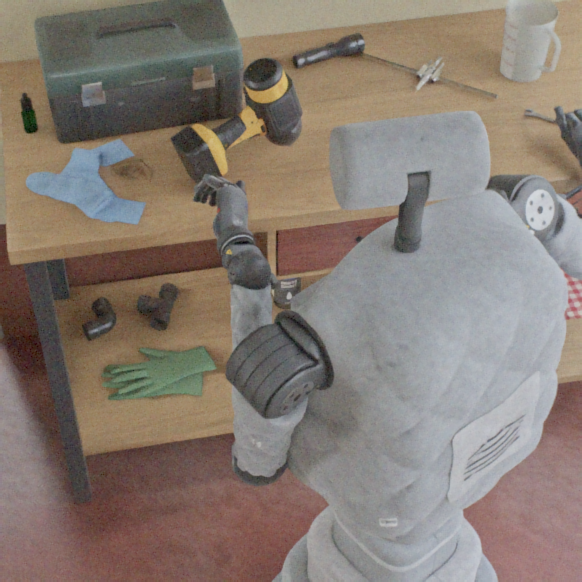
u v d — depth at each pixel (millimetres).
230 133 2285
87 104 2358
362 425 1609
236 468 1877
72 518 2861
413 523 1744
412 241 1645
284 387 1561
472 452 1705
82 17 2426
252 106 2285
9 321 3210
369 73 2601
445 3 2740
